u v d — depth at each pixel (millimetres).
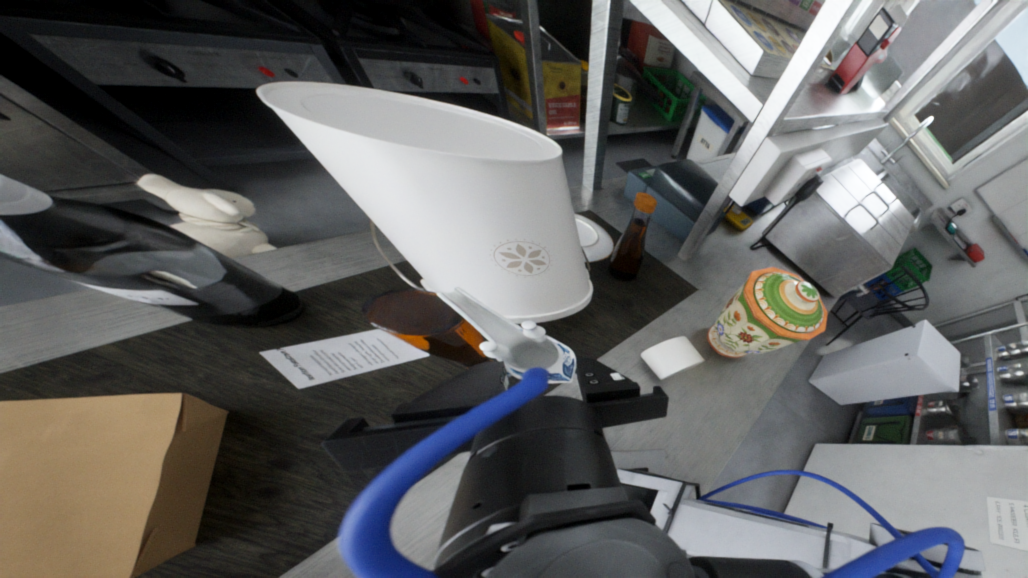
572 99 1361
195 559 233
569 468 109
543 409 141
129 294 216
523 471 103
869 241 737
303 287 322
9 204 160
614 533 88
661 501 278
